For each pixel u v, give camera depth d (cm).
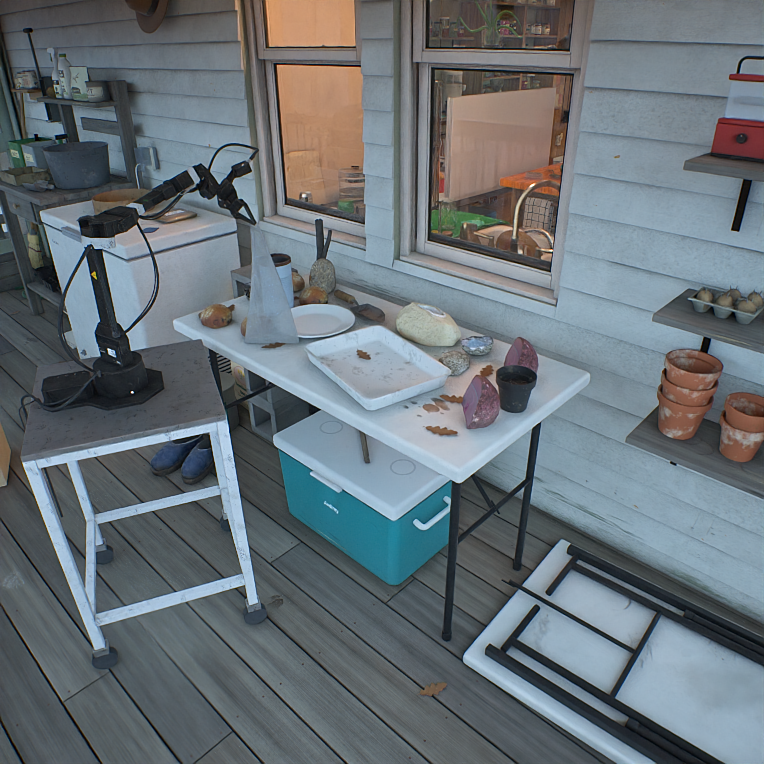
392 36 201.9
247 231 302.1
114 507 235.8
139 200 152.7
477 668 171.9
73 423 148.1
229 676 172.8
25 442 141.2
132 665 175.6
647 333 178.9
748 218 149.4
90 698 166.3
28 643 181.7
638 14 149.0
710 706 158.0
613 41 156.0
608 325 186.6
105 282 147.3
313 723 160.6
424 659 177.4
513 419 152.4
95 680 171.5
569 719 156.2
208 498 240.3
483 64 193.0
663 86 151.0
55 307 411.4
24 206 332.0
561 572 196.6
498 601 195.5
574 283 189.2
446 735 157.4
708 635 174.7
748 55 136.6
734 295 146.8
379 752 153.7
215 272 278.5
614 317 184.6
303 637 184.4
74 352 352.0
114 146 365.9
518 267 212.7
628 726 151.7
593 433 205.7
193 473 245.6
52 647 180.6
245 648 181.0
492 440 144.8
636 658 169.0
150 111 322.8
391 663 177.2
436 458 139.4
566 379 169.5
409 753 153.4
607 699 158.0
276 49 250.0
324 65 240.6
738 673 166.1
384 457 204.0
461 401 159.8
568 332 197.9
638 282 175.4
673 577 203.3
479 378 144.3
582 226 181.1
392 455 204.9
